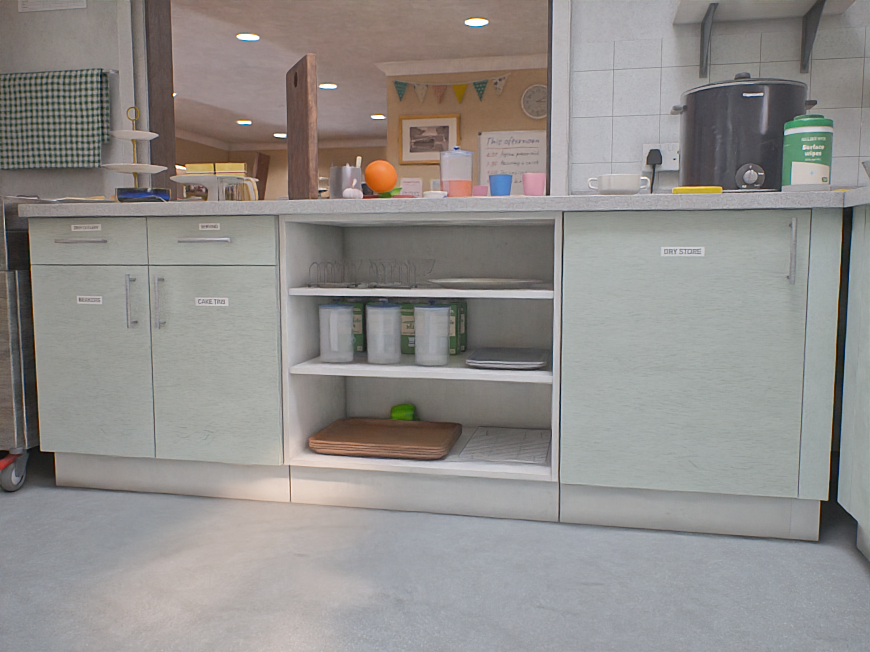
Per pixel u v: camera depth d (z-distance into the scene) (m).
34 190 2.951
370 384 2.679
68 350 2.310
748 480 1.928
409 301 2.620
